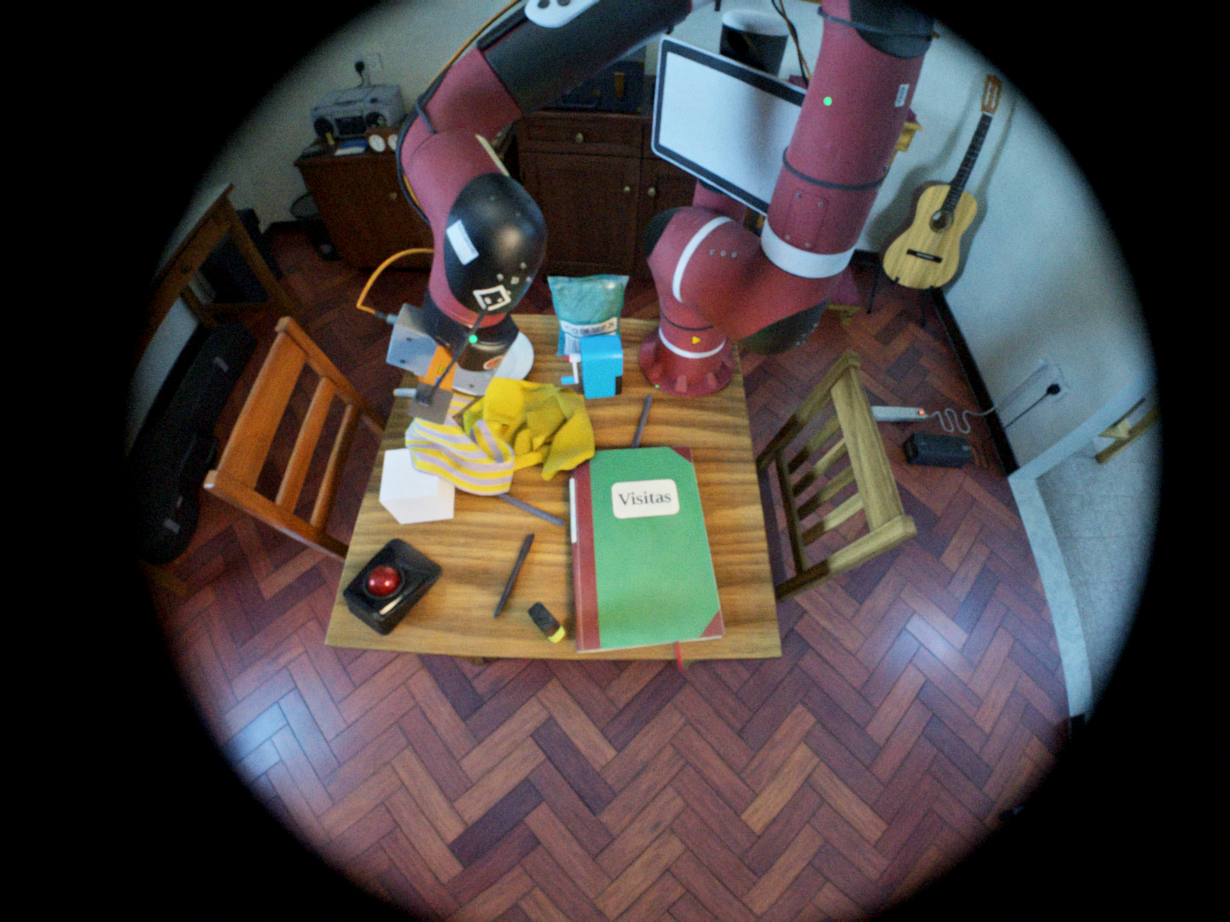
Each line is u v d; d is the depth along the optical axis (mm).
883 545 696
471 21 1500
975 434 1870
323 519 872
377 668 1276
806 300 525
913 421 1873
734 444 880
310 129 1816
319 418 880
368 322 1972
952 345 2136
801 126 382
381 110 1596
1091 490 1765
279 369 774
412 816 1088
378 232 1897
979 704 1316
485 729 1221
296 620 1320
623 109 1464
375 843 1037
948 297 2188
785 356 2017
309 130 1819
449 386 460
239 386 1755
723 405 927
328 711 1200
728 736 1254
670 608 689
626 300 2134
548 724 1242
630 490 785
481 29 366
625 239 1898
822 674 1354
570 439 835
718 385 939
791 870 1077
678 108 591
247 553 1410
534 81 374
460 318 434
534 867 1054
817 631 1420
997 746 1246
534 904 1004
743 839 1118
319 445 1641
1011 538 1625
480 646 668
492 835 1086
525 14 341
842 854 1098
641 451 827
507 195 362
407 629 671
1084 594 1517
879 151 372
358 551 725
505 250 369
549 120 1482
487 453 802
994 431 1845
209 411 1603
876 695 1326
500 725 1230
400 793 1114
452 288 399
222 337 1696
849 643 1405
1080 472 1810
